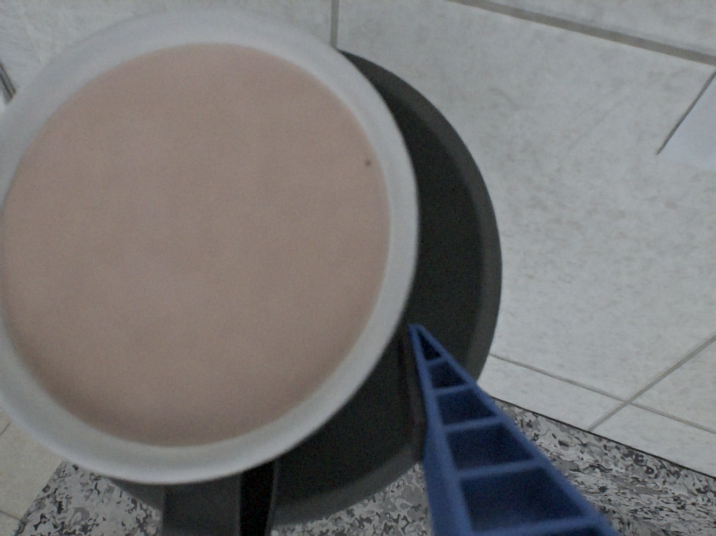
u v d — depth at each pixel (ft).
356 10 0.576
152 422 0.287
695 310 0.740
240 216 0.301
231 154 0.309
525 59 0.552
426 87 0.619
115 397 0.292
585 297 0.799
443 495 0.203
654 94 0.533
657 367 0.867
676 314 0.759
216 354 0.289
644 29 0.491
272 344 0.286
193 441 0.282
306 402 0.269
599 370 0.931
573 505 0.192
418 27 0.566
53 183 0.320
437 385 0.301
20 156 0.324
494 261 0.399
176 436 0.284
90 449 0.272
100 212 0.313
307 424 0.259
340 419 0.418
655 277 0.719
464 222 0.414
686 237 0.652
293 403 0.279
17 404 0.280
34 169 0.323
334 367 0.280
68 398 0.295
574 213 0.684
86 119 0.325
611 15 0.492
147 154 0.315
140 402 0.290
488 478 0.205
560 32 0.519
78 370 0.298
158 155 0.314
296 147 0.304
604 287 0.768
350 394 0.261
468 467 0.243
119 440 0.285
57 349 0.301
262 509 0.361
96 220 0.312
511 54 0.553
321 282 0.289
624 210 0.653
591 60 0.529
